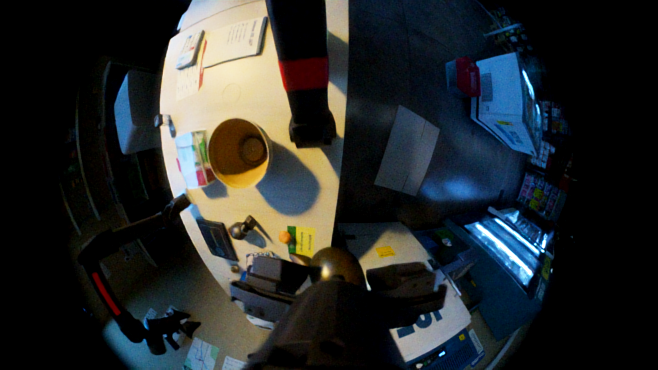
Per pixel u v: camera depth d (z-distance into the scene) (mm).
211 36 188
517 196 1539
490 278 556
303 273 138
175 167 360
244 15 177
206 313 754
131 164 710
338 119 327
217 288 1074
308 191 402
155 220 236
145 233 189
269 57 255
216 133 243
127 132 290
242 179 319
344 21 207
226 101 295
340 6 180
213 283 1115
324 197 410
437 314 394
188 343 376
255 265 100
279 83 287
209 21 159
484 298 511
